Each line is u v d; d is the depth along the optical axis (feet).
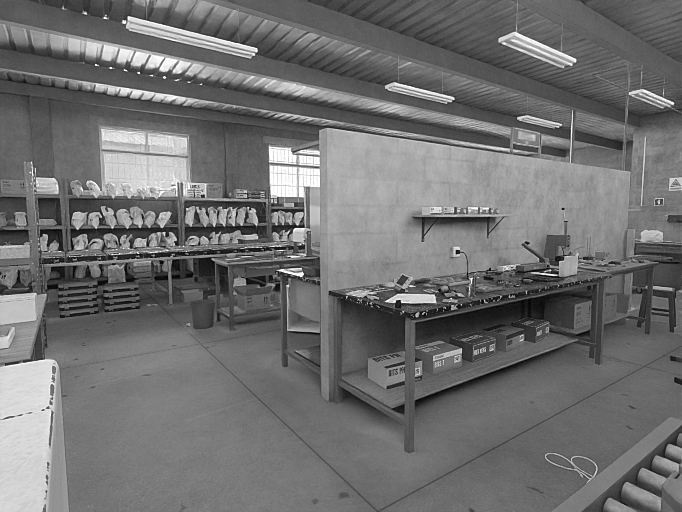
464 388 9.888
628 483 2.456
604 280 11.194
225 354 12.433
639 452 2.710
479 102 28.566
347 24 16.134
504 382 10.233
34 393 0.777
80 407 8.995
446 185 10.957
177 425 8.194
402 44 17.843
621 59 20.877
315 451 7.260
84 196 24.406
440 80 23.947
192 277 28.509
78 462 6.969
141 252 19.859
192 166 30.061
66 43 18.858
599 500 2.288
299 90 25.712
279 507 5.863
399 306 7.195
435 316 7.346
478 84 24.897
